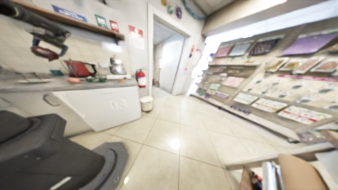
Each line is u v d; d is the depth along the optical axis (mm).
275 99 1106
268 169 348
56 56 475
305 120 908
